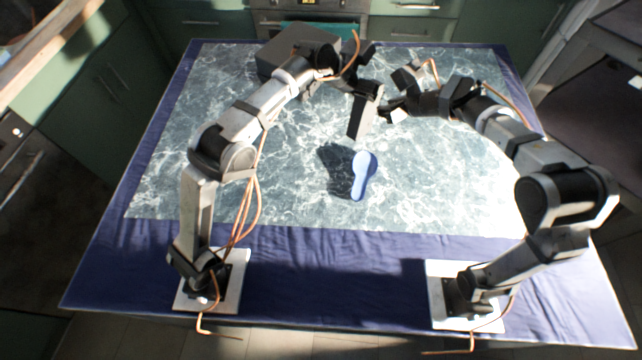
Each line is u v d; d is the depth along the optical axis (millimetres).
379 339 1361
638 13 885
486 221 807
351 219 820
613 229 1080
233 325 1407
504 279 493
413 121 1006
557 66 981
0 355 1077
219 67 1184
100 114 1426
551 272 732
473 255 759
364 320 685
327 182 885
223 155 477
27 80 1058
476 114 501
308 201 853
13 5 1404
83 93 1327
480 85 538
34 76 1117
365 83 654
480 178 880
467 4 1402
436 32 1535
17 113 1072
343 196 859
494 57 1175
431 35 1551
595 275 726
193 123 1026
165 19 1640
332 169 910
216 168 486
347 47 667
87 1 1280
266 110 512
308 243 787
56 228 1238
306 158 934
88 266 768
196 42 1279
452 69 1143
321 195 862
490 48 1208
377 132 984
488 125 481
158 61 1819
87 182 1370
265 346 1358
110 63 1461
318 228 809
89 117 1367
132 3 1573
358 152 942
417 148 945
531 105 1033
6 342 1093
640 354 1306
